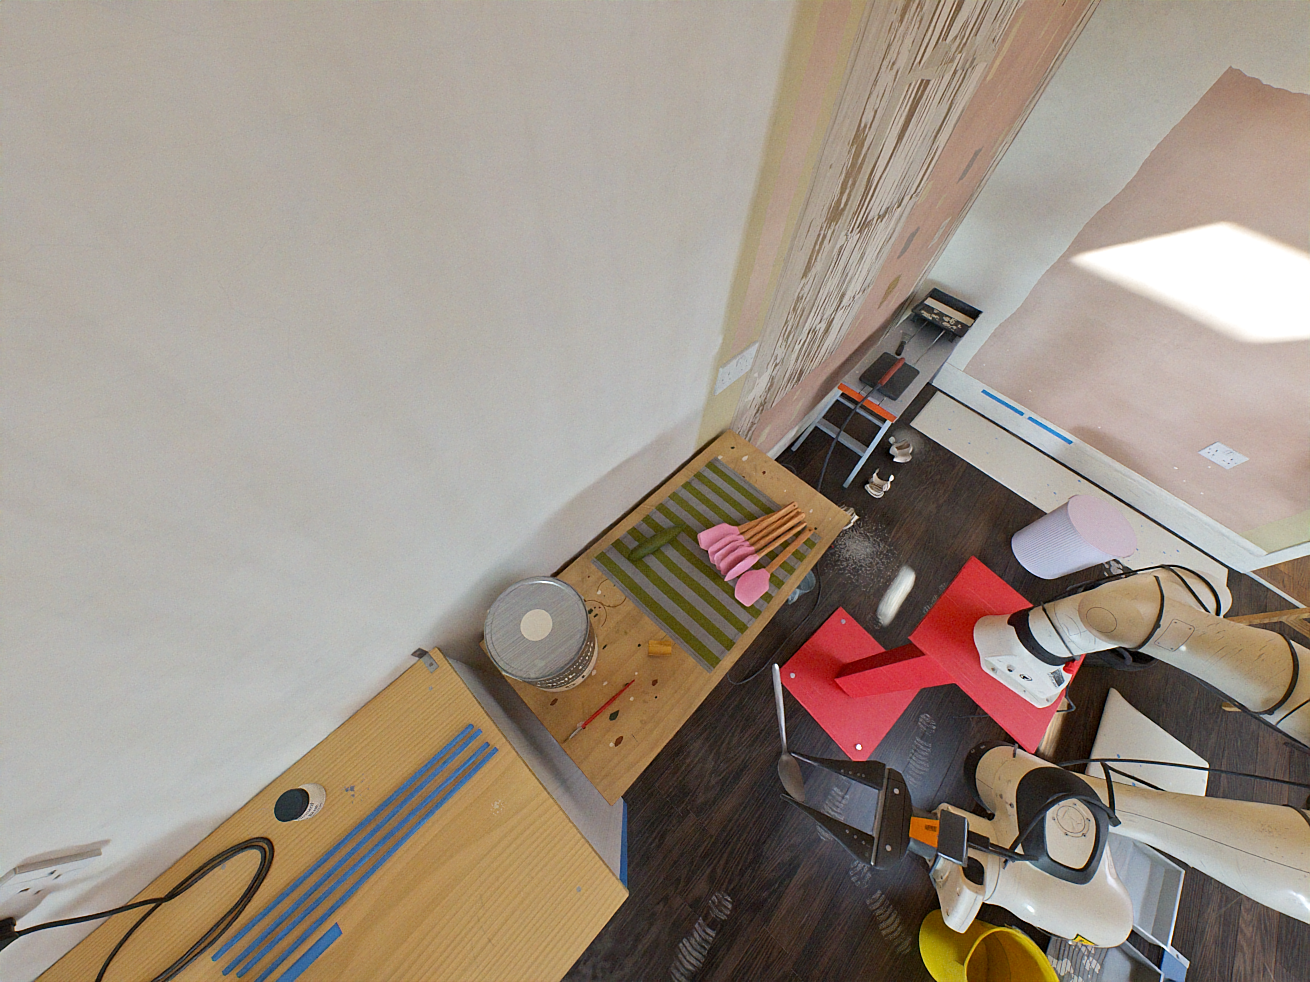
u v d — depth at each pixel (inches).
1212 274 56.49
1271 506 66.23
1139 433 74.81
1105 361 72.35
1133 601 22.63
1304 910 12.55
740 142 19.10
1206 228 54.31
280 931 20.99
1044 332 76.68
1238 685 19.52
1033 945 39.21
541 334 18.23
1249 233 51.67
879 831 18.73
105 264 7.68
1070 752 57.55
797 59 18.02
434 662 28.99
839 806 53.77
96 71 6.19
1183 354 63.98
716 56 14.98
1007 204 69.07
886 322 83.70
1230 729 59.40
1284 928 46.45
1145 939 46.20
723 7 13.78
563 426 24.11
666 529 38.46
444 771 25.60
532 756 29.39
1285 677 18.06
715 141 17.93
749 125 18.75
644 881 49.02
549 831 24.22
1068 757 57.20
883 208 39.15
